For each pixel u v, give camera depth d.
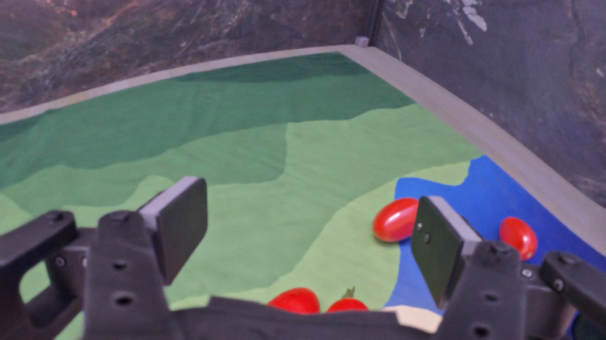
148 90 0.613
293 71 0.732
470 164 0.543
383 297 0.337
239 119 0.561
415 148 0.556
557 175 0.563
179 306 0.301
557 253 0.064
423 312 0.324
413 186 0.480
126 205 0.389
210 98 0.606
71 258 0.063
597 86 0.460
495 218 0.446
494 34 0.608
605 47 0.439
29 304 0.060
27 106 0.534
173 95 0.604
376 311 0.050
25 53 0.478
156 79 0.653
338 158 0.509
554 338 0.059
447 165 0.531
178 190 0.095
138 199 0.399
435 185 0.487
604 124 0.466
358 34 0.923
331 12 0.825
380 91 0.708
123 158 0.454
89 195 0.391
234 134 0.526
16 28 0.450
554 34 0.494
